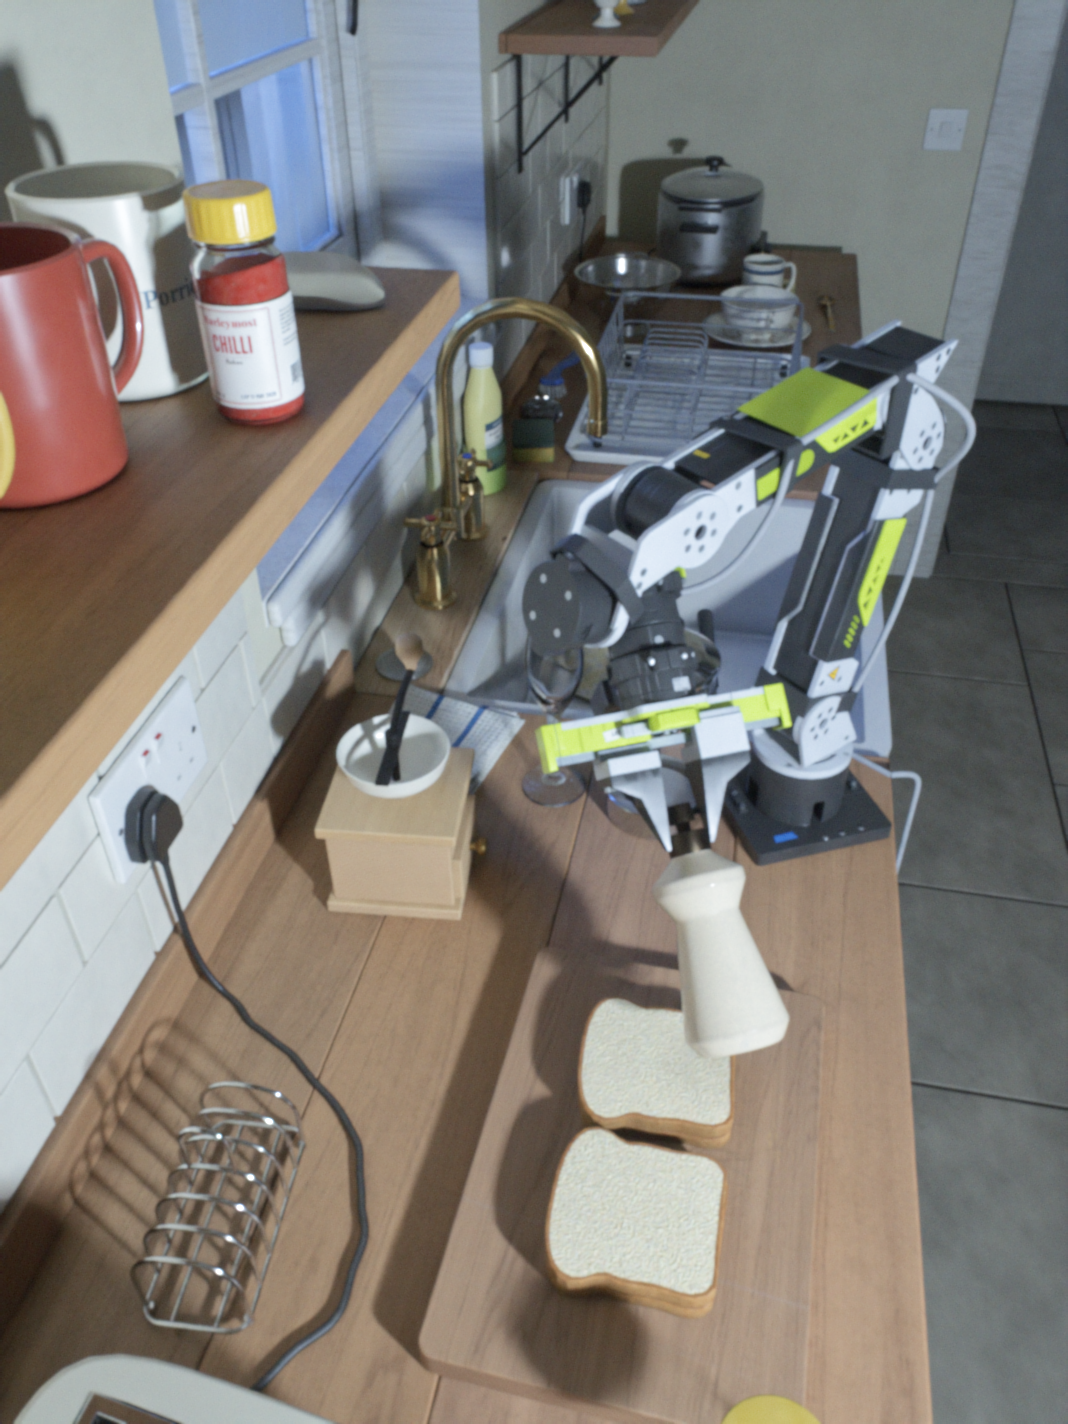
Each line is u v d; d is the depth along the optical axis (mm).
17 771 343
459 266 1733
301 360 613
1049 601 3122
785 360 2031
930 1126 1858
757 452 809
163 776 867
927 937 2176
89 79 707
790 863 1073
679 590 814
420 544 1417
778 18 2510
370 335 643
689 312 2318
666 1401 683
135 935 872
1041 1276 1663
